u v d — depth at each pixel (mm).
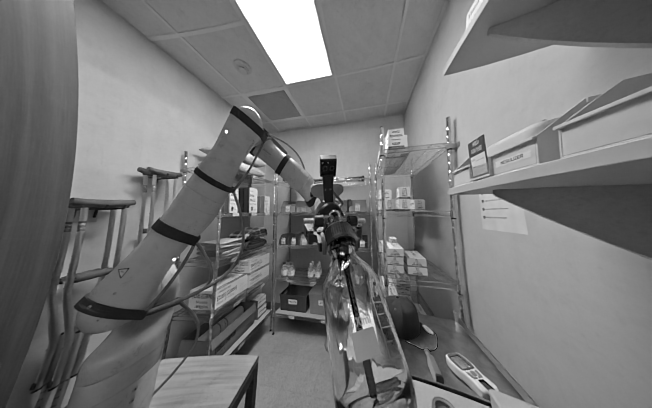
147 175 1349
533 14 443
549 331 613
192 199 403
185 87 1699
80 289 1163
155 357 414
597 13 421
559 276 569
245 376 532
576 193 399
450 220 1146
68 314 1045
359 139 2558
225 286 1584
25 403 1086
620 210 387
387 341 169
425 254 1650
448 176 1059
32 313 636
